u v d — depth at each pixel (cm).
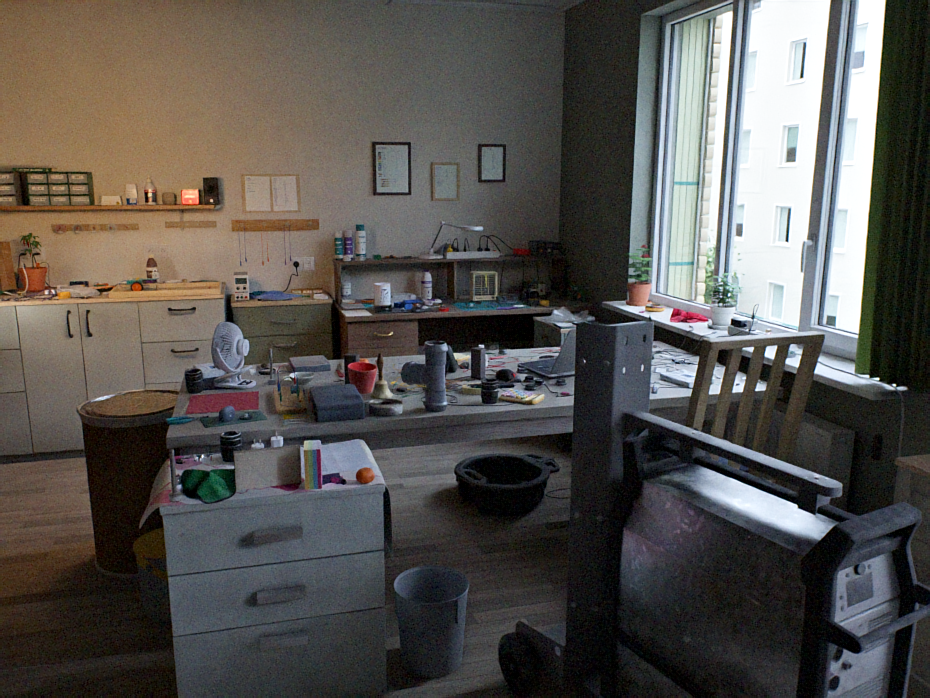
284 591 211.0
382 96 491.4
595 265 488.4
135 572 302.4
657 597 190.1
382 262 490.1
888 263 252.8
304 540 211.4
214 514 203.3
